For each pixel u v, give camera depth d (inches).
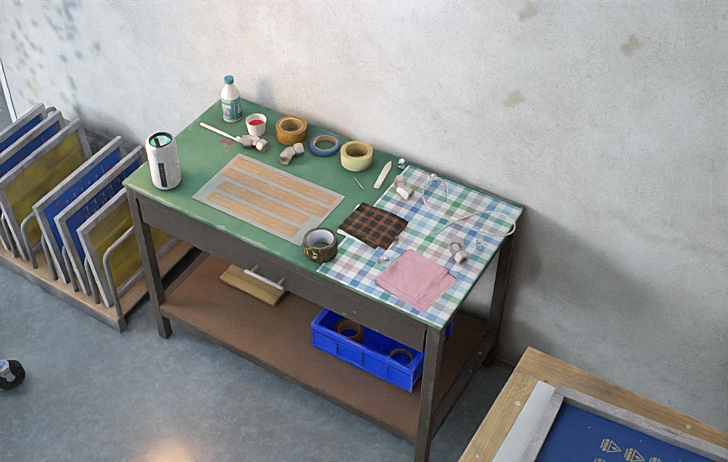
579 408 88.98
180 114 141.54
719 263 103.82
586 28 94.81
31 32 149.96
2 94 185.54
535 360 93.39
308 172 119.17
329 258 107.36
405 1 105.47
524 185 113.14
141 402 130.64
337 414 129.68
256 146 121.66
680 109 94.48
